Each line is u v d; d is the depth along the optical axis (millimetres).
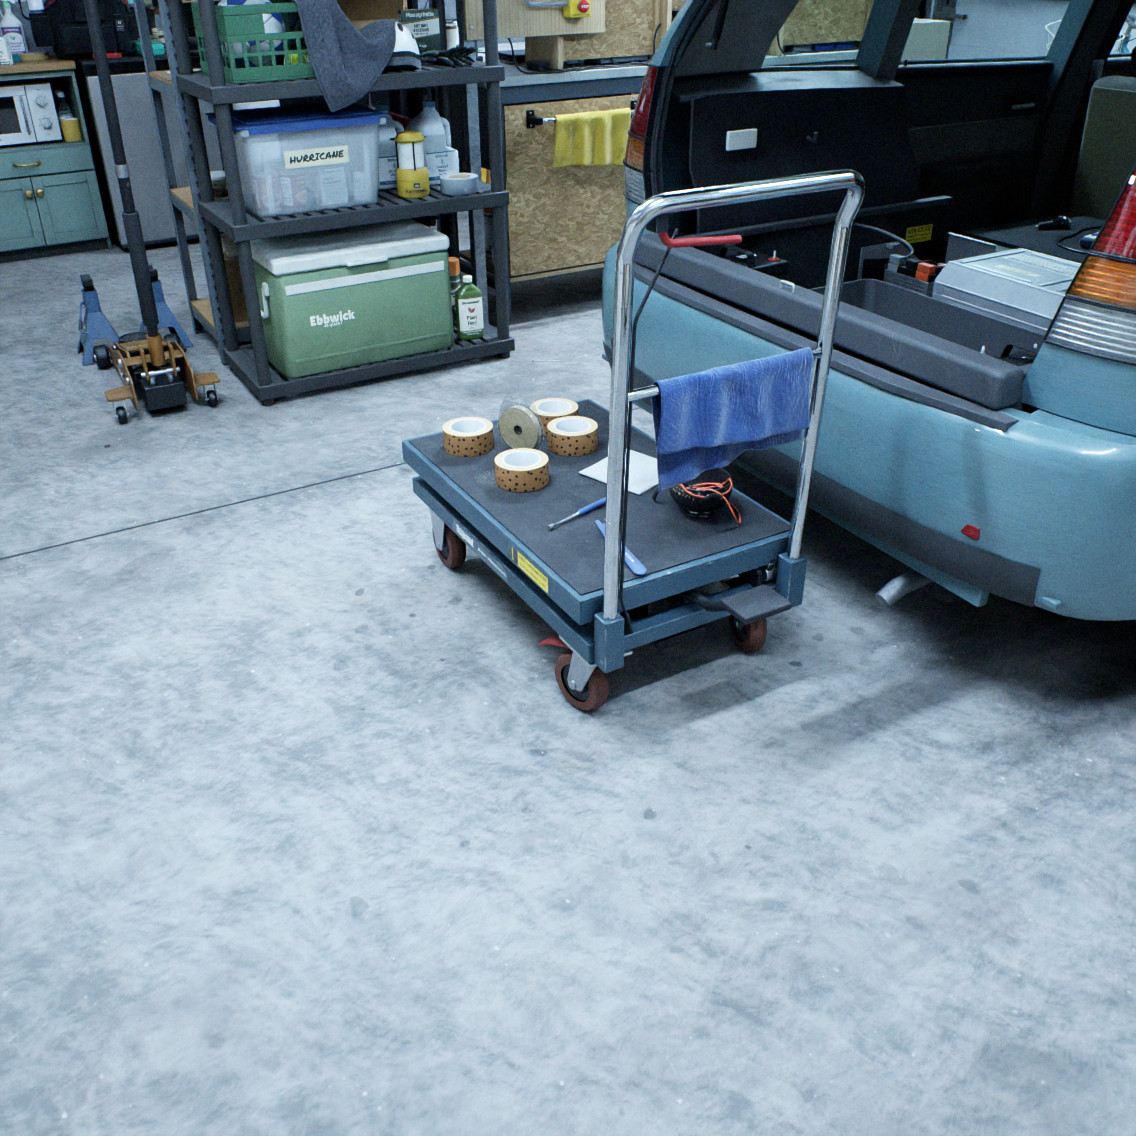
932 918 1653
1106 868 1734
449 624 2378
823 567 2567
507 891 1714
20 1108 1400
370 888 1723
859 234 2967
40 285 4779
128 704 2145
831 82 2856
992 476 1813
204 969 1590
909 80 3080
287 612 2429
